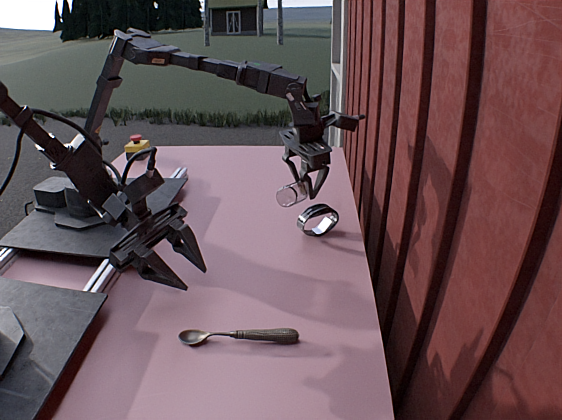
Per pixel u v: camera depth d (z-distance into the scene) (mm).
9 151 4121
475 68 405
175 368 490
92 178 532
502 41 310
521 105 290
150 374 476
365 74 1216
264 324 575
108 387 446
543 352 239
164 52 621
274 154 1274
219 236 809
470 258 408
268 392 459
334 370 492
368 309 603
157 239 578
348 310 602
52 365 425
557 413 209
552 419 213
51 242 707
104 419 398
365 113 1234
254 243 785
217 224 855
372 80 1084
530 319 292
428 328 592
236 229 835
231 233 820
